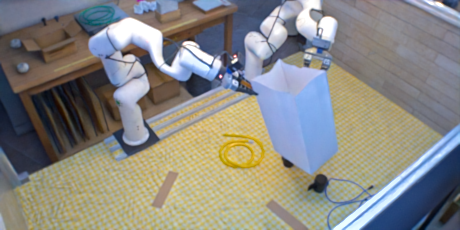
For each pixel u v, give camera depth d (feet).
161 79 9.716
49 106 9.881
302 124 4.188
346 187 5.533
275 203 5.322
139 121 5.776
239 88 4.304
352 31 7.045
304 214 5.197
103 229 4.974
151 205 5.265
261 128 6.400
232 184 5.556
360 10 6.691
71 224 5.013
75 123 9.398
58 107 8.957
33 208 5.175
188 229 5.007
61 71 7.170
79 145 8.867
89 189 5.438
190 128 6.376
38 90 7.267
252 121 6.518
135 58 5.308
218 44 12.993
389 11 6.206
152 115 9.652
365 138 6.259
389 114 6.695
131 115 5.592
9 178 5.240
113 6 8.621
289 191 5.476
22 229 4.443
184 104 6.726
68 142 8.929
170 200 5.335
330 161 5.893
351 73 7.507
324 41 4.677
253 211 5.226
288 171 5.743
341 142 6.188
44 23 8.202
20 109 9.393
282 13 6.326
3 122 10.106
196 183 5.559
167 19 8.437
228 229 5.018
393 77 6.693
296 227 5.046
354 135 6.307
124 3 9.123
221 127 6.404
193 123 6.429
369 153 6.019
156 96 9.783
